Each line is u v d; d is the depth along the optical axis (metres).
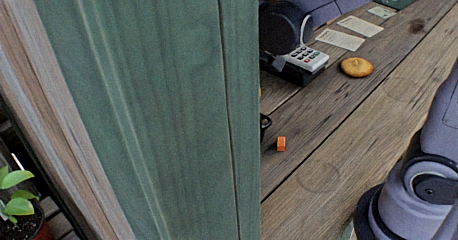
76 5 0.131
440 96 0.381
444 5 1.226
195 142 0.211
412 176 0.436
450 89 0.368
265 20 0.435
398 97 0.846
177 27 0.163
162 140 0.189
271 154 0.735
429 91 0.856
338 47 1.032
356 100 0.847
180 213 0.232
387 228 0.515
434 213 0.450
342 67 0.939
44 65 0.259
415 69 0.930
